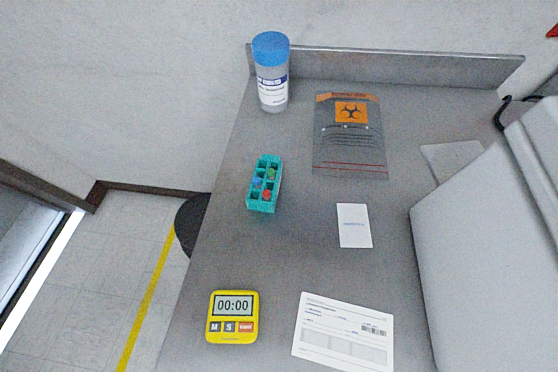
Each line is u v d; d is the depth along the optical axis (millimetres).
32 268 1236
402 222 358
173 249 1259
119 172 1240
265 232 359
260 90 443
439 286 272
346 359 277
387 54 459
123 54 577
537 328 162
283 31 471
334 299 310
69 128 922
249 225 366
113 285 1181
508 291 185
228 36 497
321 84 523
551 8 376
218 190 399
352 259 334
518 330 175
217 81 607
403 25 429
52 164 1134
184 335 297
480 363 206
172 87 649
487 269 207
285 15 444
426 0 391
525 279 173
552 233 158
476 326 214
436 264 281
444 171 393
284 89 438
